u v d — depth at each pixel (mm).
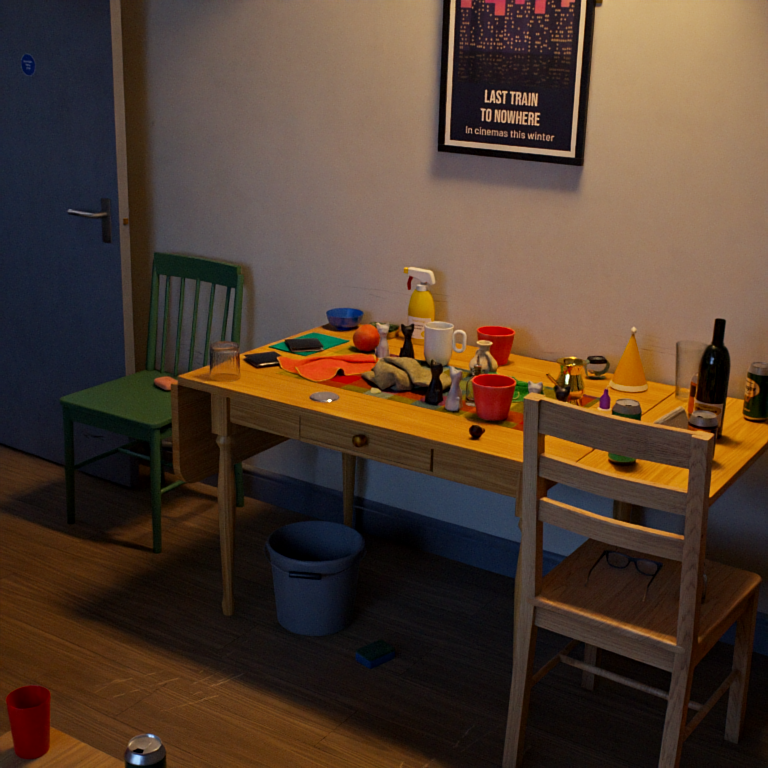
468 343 3669
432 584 3718
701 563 2446
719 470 2725
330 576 3330
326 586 3339
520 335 3562
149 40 4072
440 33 3463
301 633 3402
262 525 4098
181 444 3357
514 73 3353
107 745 2888
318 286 3933
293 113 3817
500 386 3048
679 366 3310
